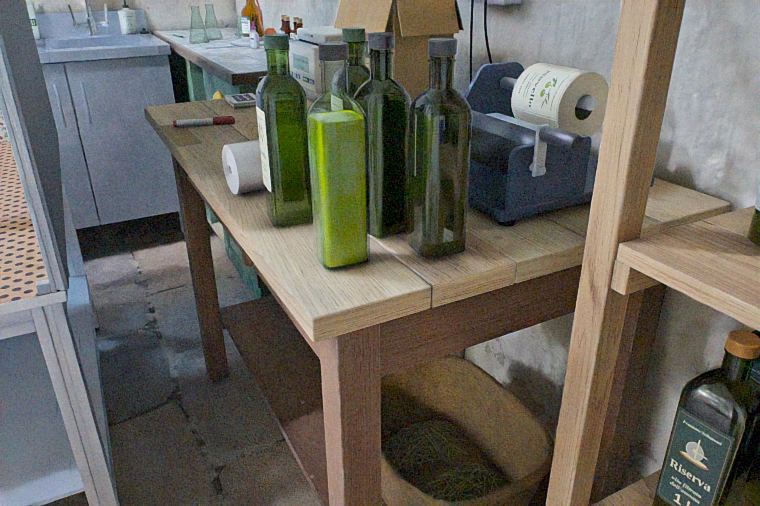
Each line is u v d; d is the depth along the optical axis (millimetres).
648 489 832
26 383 1515
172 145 1261
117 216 2616
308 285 692
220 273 2555
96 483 1179
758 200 601
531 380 1477
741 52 863
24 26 1393
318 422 1395
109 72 2391
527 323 876
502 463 1239
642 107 565
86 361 1597
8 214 1298
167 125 1392
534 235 811
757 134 866
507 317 851
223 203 935
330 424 805
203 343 1855
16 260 1093
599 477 1156
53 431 1357
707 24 899
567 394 741
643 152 590
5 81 843
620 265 628
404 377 1326
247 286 2447
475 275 715
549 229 829
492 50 1350
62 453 1295
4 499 1185
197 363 1978
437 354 813
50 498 1187
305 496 1477
